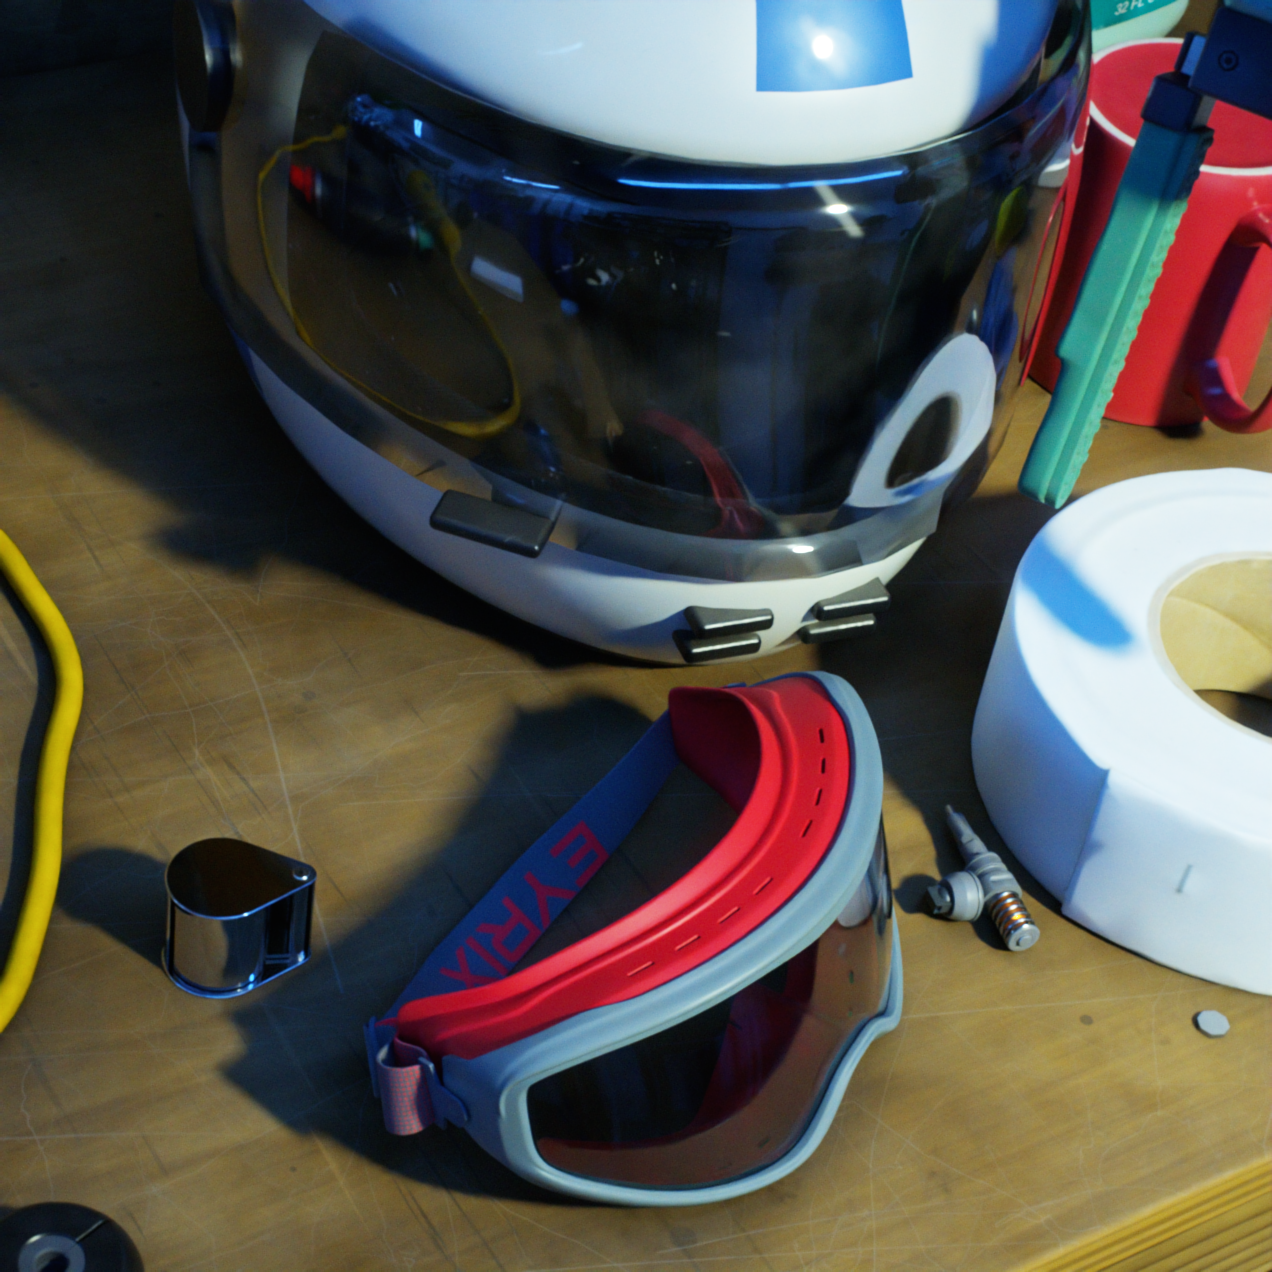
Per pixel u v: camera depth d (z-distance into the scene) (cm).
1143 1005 73.7
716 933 64.0
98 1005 69.3
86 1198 65.1
